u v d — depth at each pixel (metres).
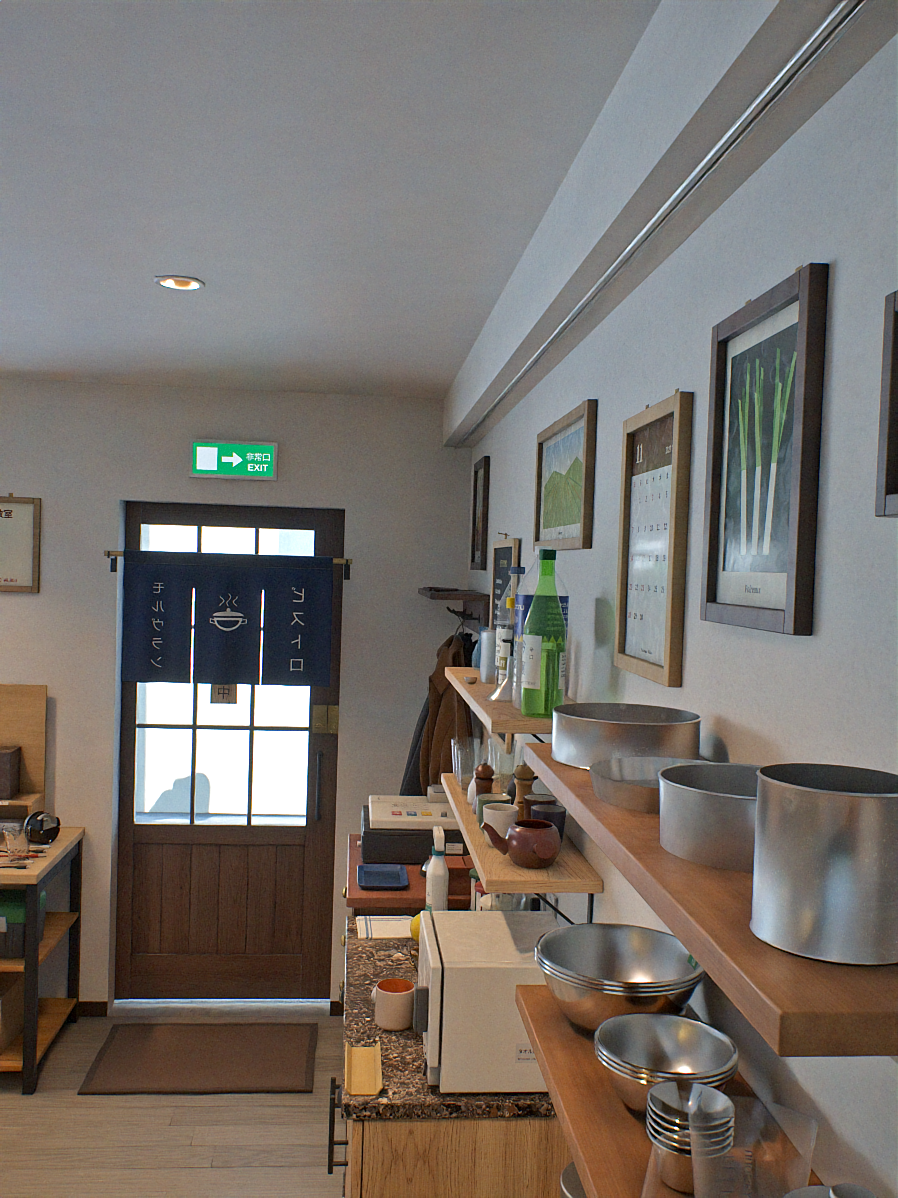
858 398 0.971
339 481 4.206
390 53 1.383
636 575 1.687
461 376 3.530
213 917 4.366
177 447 4.148
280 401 4.175
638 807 1.037
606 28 1.300
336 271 2.428
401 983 2.182
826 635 1.022
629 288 1.779
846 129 1.013
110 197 1.977
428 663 4.263
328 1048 3.993
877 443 0.933
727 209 1.339
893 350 0.873
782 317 1.133
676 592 1.459
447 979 1.850
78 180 1.892
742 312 1.219
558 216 1.848
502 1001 1.860
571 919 2.126
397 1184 1.845
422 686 4.264
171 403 4.140
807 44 0.936
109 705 4.163
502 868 1.915
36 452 4.104
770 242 1.194
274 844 4.367
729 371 1.290
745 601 1.214
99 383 4.115
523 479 2.913
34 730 4.099
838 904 0.642
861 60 0.971
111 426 4.124
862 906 0.640
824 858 0.645
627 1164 1.008
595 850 1.940
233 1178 3.136
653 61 1.260
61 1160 3.197
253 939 4.383
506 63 1.399
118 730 4.250
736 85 1.029
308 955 4.395
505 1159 1.860
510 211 1.980
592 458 2.039
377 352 3.344
